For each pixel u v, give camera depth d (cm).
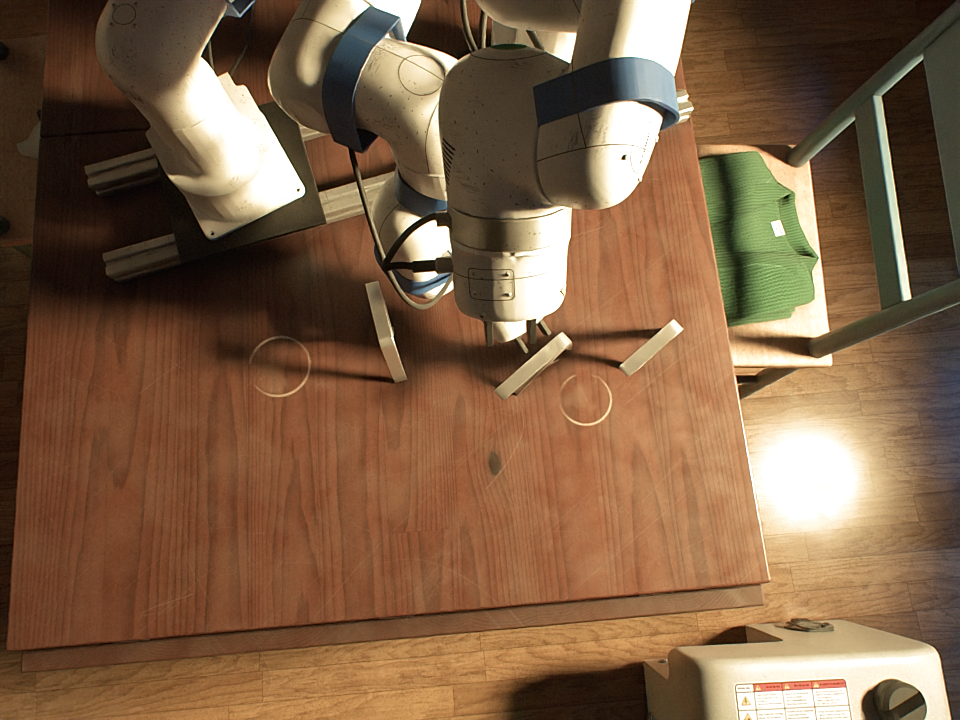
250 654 144.8
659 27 34.1
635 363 75.0
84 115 90.8
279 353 83.7
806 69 177.4
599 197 36.8
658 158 89.9
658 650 145.5
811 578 149.0
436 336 84.3
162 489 79.9
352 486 80.2
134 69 58.5
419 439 81.4
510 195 39.1
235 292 85.4
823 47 178.9
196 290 85.4
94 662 78.3
